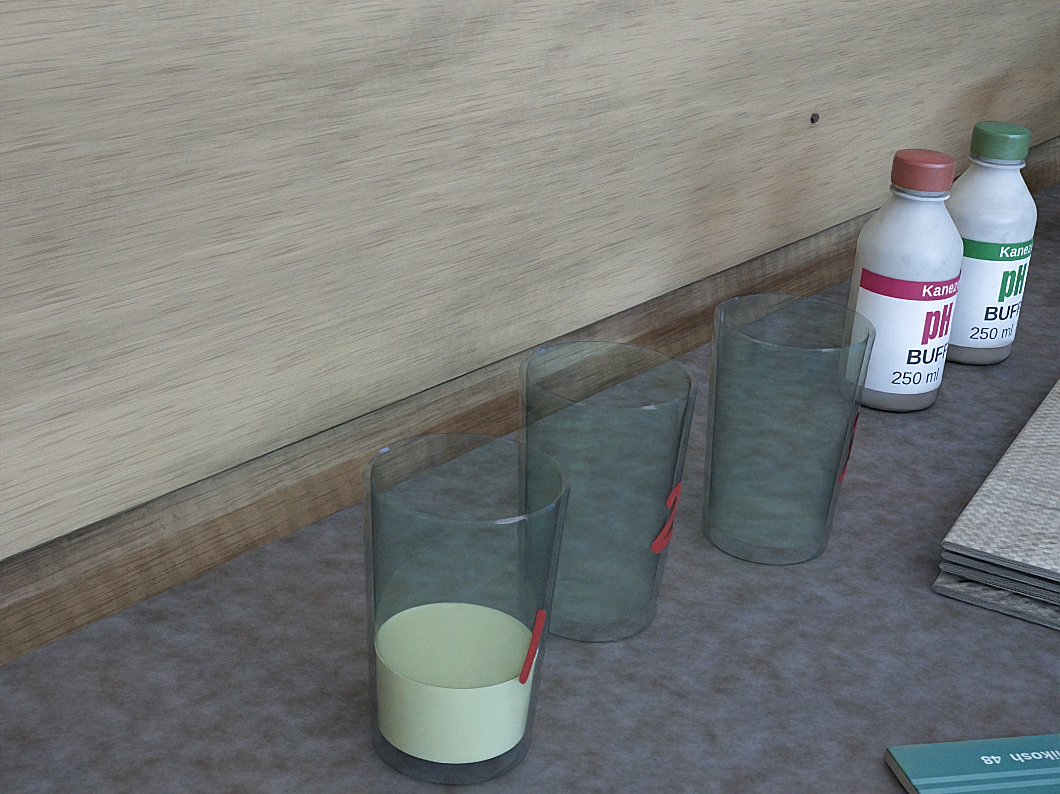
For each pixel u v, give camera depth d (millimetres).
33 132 603
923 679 663
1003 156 947
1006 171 954
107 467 680
